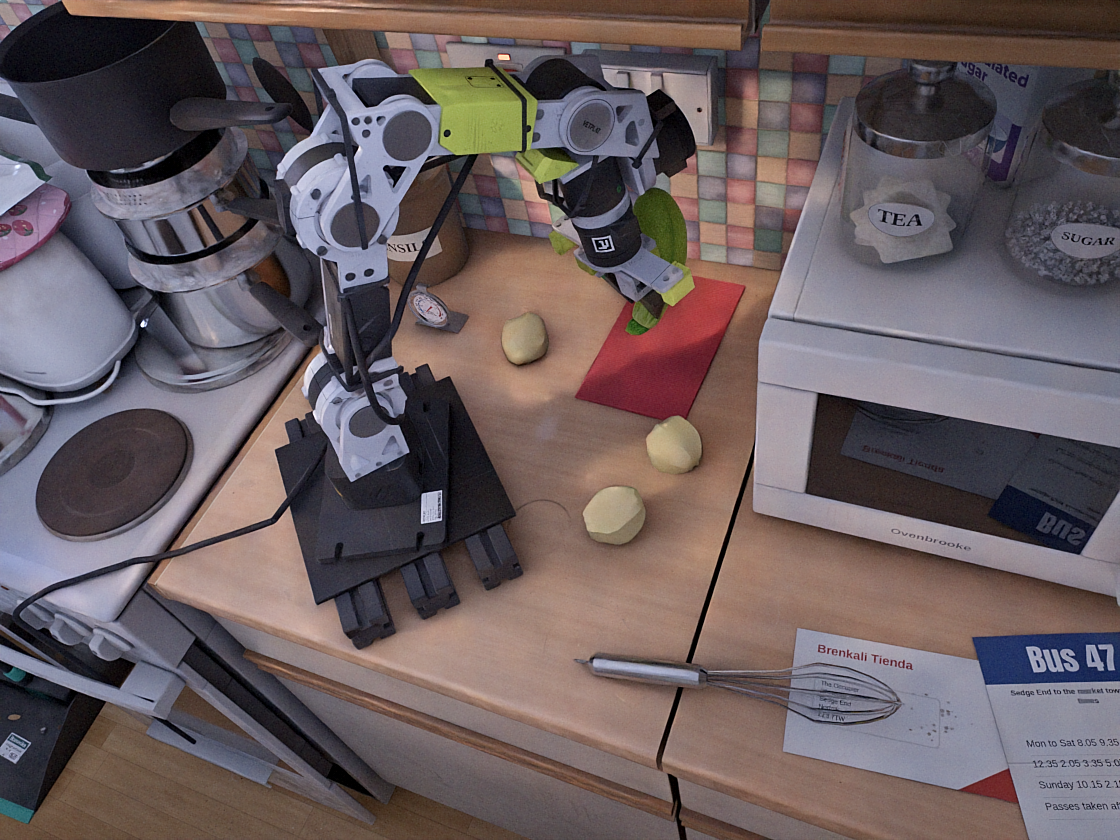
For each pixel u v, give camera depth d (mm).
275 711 1240
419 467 880
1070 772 666
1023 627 742
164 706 1022
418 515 843
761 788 695
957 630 749
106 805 1703
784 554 819
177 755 1744
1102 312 612
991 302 634
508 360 1030
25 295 996
